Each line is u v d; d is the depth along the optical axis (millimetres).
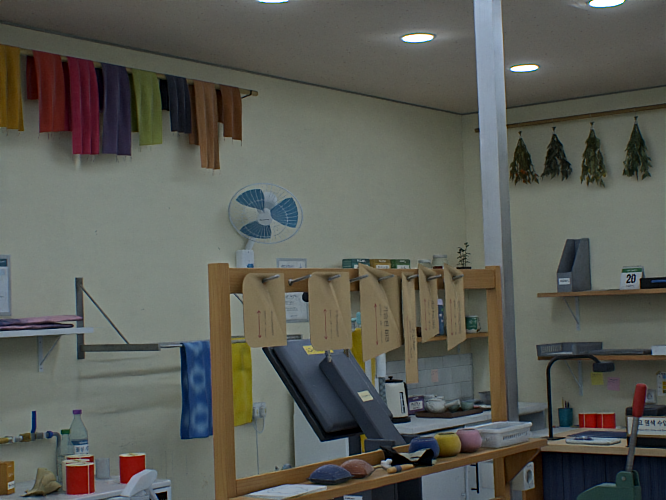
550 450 4984
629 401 7022
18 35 4940
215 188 5835
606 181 7126
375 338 2981
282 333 2697
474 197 7652
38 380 4924
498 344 3491
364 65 6041
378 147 6957
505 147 3618
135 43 5363
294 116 6354
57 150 5069
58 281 5035
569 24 5300
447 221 7513
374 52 5739
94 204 5216
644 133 6991
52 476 4482
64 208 5082
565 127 7287
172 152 5614
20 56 4942
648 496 4899
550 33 5466
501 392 3486
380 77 6375
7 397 4797
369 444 3293
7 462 4474
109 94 5164
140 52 5486
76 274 5114
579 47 5795
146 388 5399
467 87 6767
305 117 6428
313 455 6074
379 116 6982
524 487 3513
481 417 6660
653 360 6940
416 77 6412
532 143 7416
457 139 7663
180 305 5600
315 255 6431
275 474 2669
